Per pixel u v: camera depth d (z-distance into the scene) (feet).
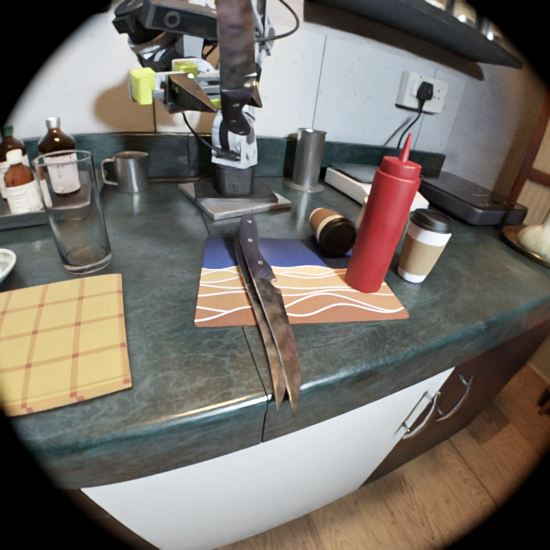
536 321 1.687
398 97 2.798
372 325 1.123
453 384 1.796
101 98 1.894
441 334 1.125
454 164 3.711
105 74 1.816
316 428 1.238
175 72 0.900
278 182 2.616
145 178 2.028
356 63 2.476
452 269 1.613
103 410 0.695
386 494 2.766
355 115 2.774
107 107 1.945
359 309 1.185
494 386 2.616
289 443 1.221
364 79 2.593
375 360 0.977
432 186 2.579
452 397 2.011
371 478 2.653
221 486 1.236
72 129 1.919
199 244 1.486
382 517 2.565
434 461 3.103
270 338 0.969
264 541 2.305
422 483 2.878
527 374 4.391
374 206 1.094
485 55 2.395
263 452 1.171
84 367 0.765
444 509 2.624
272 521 2.156
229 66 0.666
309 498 2.095
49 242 1.321
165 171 2.331
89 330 0.881
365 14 2.139
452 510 2.608
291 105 2.487
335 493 2.387
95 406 0.699
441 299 1.337
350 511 2.604
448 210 2.427
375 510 2.623
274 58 2.210
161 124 2.170
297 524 2.465
